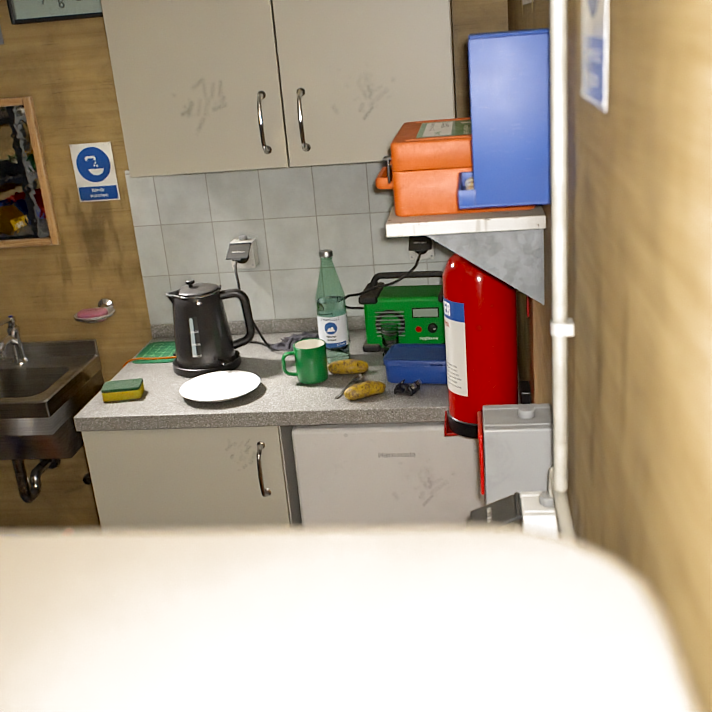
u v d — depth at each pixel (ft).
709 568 1.388
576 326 3.150
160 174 7.325
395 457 7.083
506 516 3.746
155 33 6.938
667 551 1.706
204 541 1.144
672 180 1.546
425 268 8.418
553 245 3.116
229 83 7.012
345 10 6.735
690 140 1.408
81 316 8.534
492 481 4.257
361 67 6.866
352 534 1.132
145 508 7.464
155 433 7.204
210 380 7.600
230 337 7.915
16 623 1.010
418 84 6.866
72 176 8.503
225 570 1.078
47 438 8.194
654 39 1.652
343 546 1.108
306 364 7.346
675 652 0.895
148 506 7.454
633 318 1.985
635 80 1.856
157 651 0.944
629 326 2.042
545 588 0.994
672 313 1.585
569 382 3.472
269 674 0.896
